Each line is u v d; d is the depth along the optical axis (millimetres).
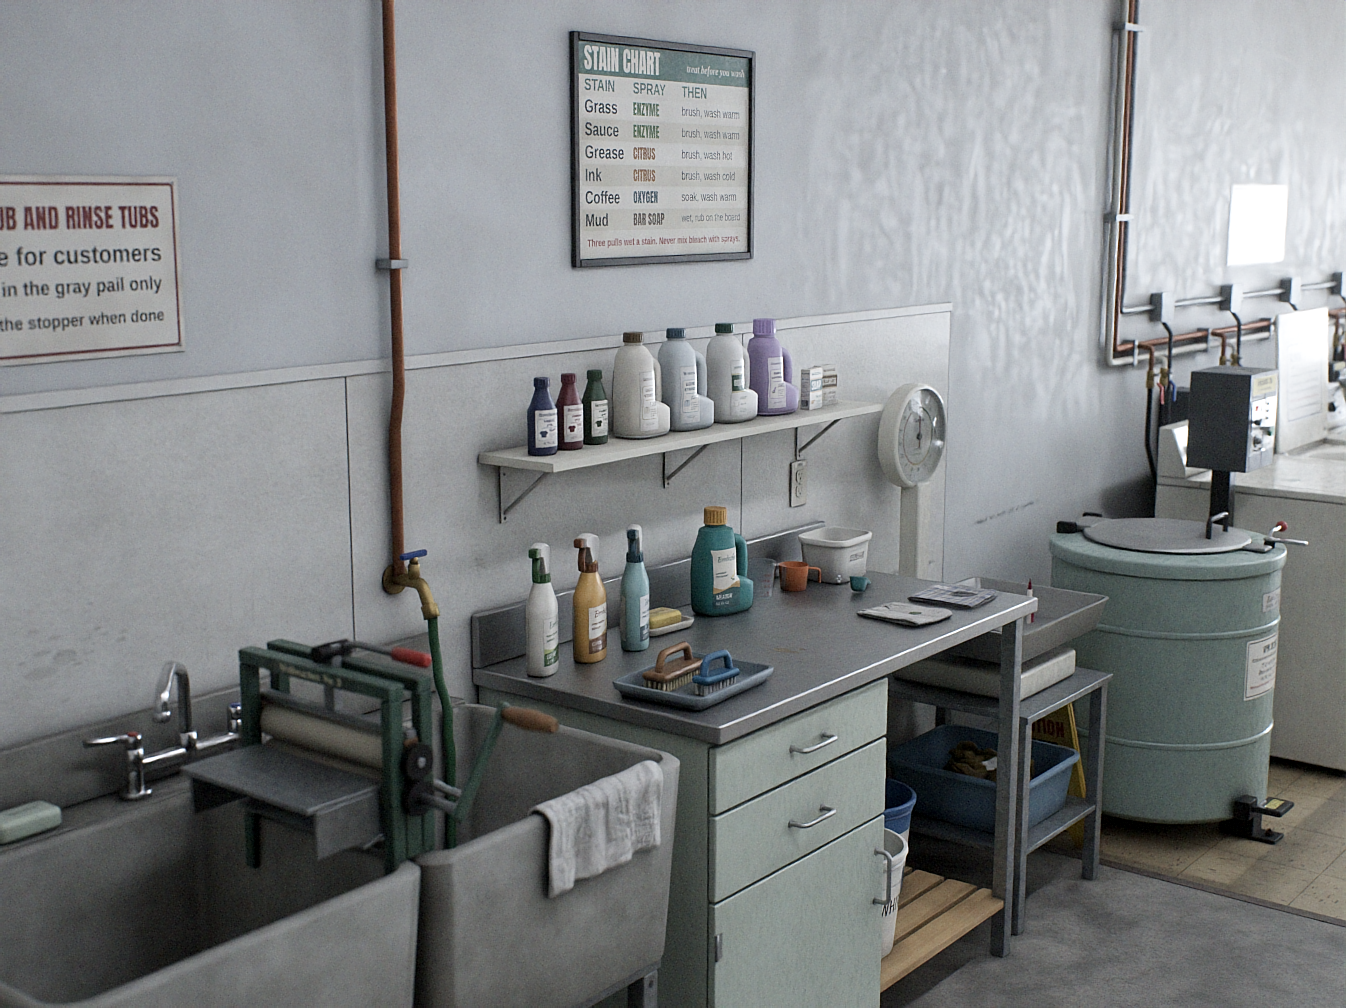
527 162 3351
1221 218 6300
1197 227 6125
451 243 3212
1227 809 4792
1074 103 5229
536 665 3307
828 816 3297
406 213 3114
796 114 4061
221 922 2719
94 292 2620
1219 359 6224
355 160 3005
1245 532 5057
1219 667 4699
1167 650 4691
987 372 4976
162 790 2743
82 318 2609
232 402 2854
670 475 3804
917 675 4404
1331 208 7292
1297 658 5408
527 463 3250
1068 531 5033
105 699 2722
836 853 3410
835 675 3332
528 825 2605
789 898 3288
